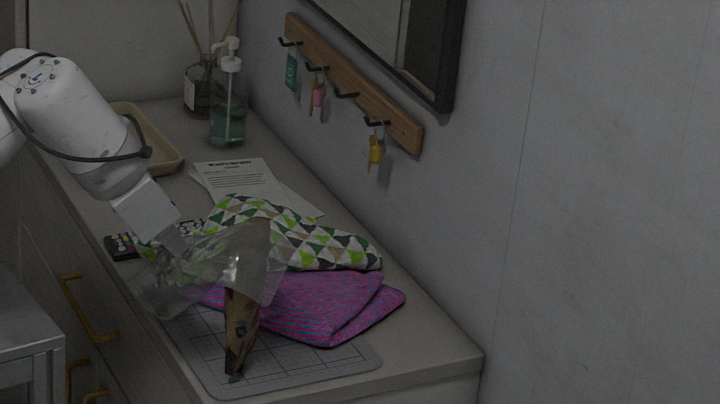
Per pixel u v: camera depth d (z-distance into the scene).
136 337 1.943
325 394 1.783
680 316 1.515
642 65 1.513
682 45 1.453
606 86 1.573
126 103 2.355
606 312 1.631
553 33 1.646
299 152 2.296
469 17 1.798
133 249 1.989
